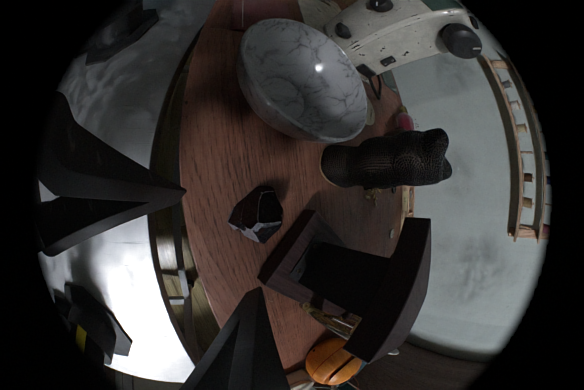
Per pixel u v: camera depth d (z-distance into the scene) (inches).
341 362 6.08
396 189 12.43
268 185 6.05
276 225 4.72
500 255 5.43
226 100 4.91
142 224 6.69
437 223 13.69
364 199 9.48
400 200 13.13
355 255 5.04
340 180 7.20
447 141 2.75
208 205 4.91
